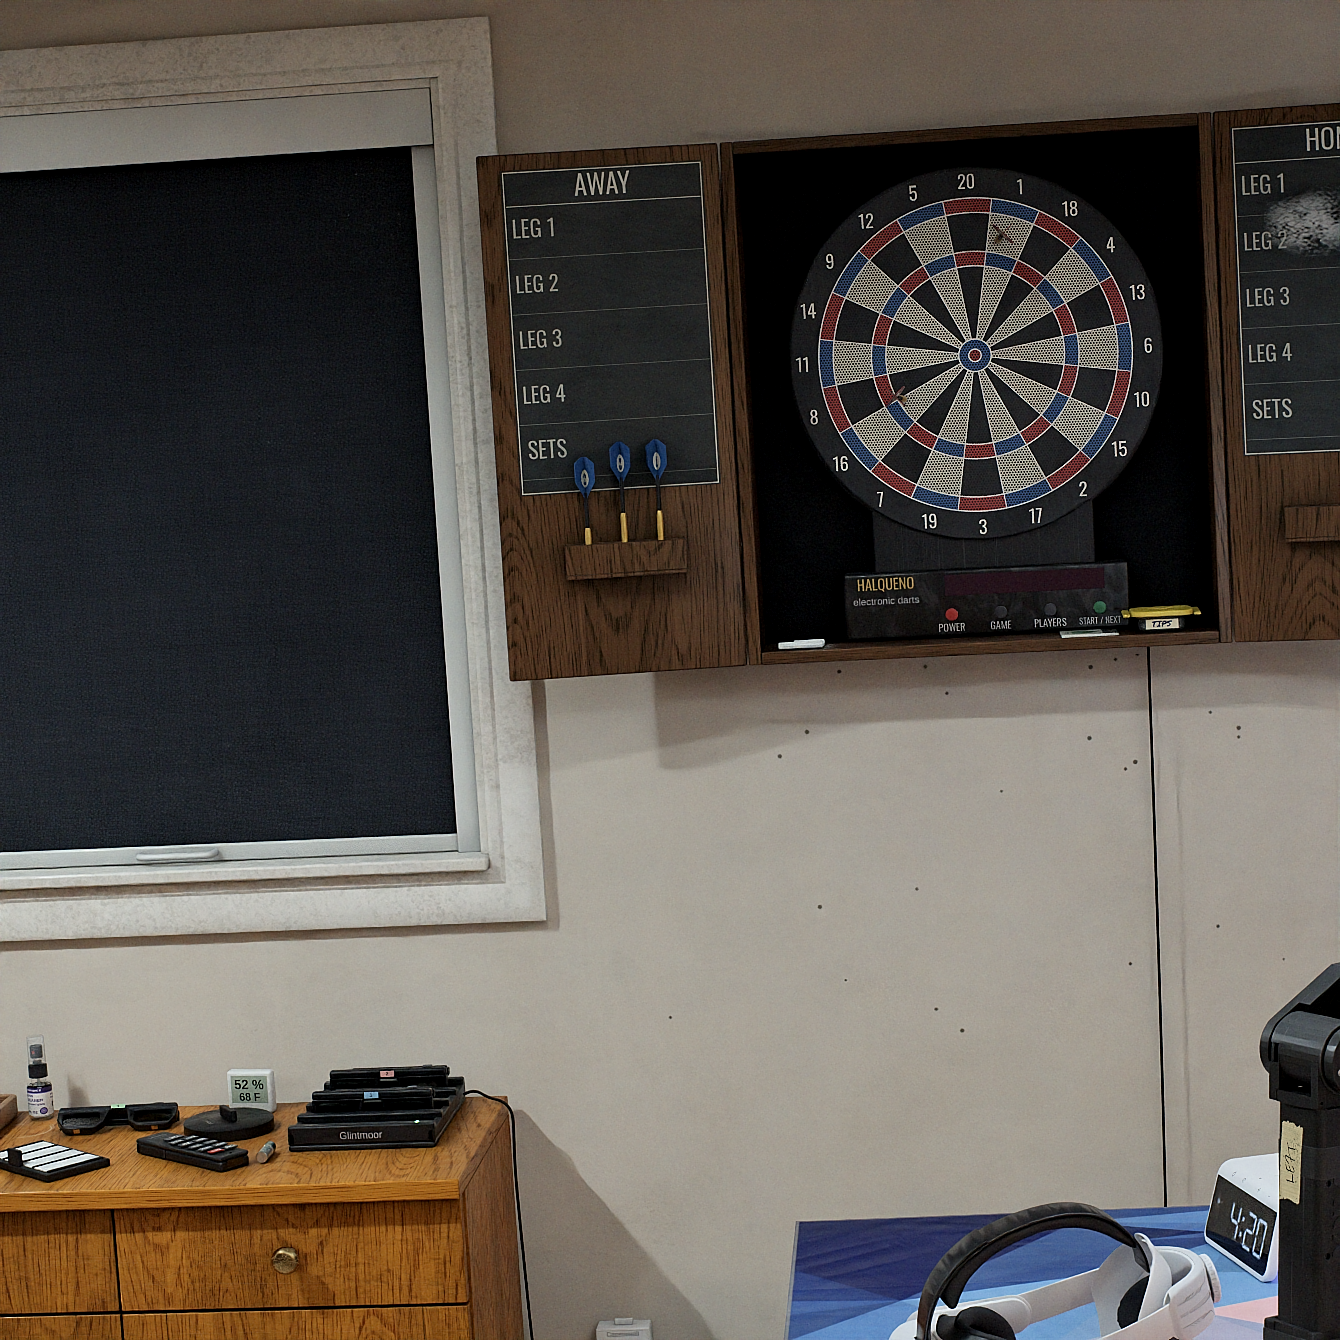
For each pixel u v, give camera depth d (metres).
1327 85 3.950
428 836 4.193
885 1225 3.580
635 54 4.026
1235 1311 3.210
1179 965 4.095
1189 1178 4.125
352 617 4.174
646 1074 4.178
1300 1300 2.602
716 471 3.971
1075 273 3.966
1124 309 3.966
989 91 3.990
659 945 4.156
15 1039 4.255
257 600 4.184
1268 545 3.914
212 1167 3.886
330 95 4.071
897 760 4.098
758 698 4.106
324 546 4.167
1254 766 4.056
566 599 3.974
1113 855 4.086
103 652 4.212
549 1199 4.210
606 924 4.160
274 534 4.172
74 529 4.196
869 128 4.009
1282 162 3.853
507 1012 4.186
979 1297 3.305
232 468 4.167
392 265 4.116
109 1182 3.863
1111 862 4.087
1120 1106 4.123
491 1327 3.967
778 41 4.007
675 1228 4.198
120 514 4.188
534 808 4.133
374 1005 4.202
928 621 4.034
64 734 4.230
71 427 4.181
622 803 4.139
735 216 3.939
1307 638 3.915
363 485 4.153
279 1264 3.808
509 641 3.974
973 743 4.087
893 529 4.034
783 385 4.049
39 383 4.178
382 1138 3.942
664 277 3.941
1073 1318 3.220
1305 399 3.880
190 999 4.225
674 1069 4.173
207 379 4.156
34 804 4.245
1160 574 4.031
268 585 4.180
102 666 4.214
